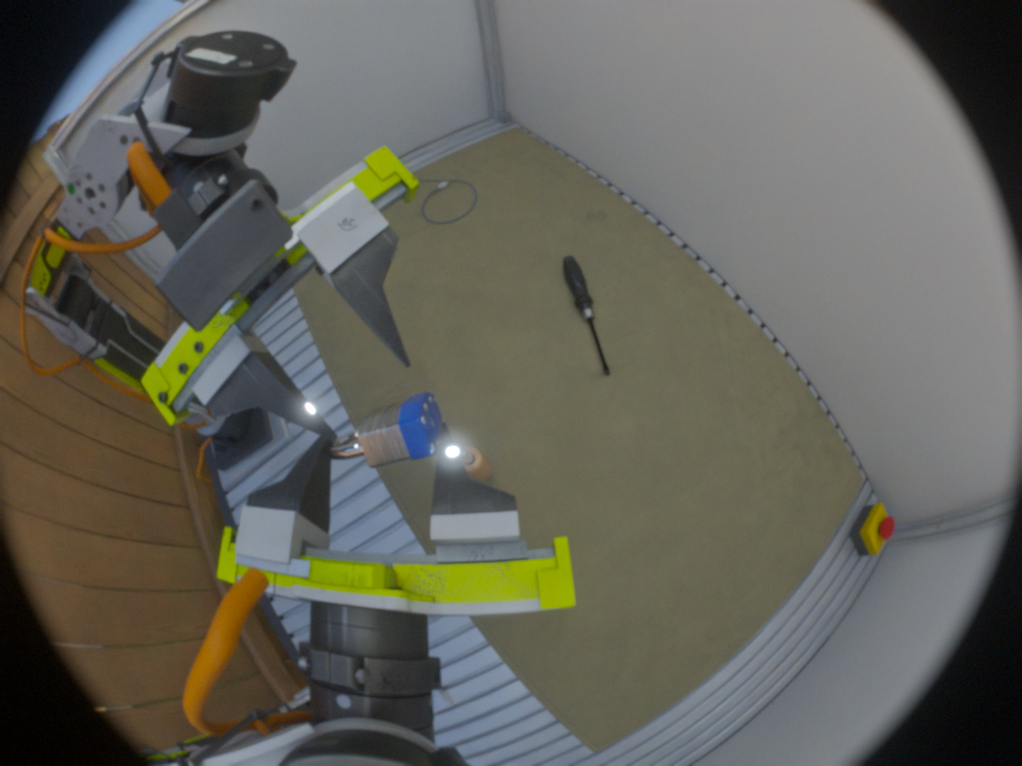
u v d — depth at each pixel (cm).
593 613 39.5
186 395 13.7
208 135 9.6
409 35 49.2
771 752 16.0
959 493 16.0
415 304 58.8
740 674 31.7
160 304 111.1
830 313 37.7
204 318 7.7
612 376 51.5
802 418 45.8
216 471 50.7
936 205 12.0
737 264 51.3
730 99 31.4
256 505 15.2
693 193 50.3
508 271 59.8
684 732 28.9
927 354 21.6
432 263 61.8
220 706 36.6
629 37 35.6
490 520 14.7
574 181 67.7
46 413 29.7
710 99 34.2
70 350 45.4
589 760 29.0
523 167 70.5
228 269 7.7
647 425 48.4
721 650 34.3
